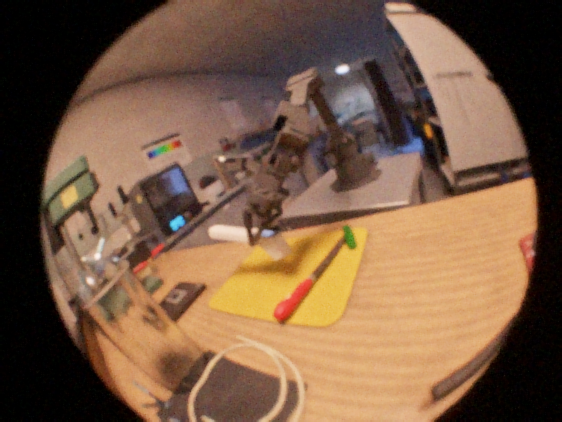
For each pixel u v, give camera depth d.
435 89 0.986
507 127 0.739
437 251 0.298
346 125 6.810
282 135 0.361
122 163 1.615
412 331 0.205
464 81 0.816
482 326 0.139
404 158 0.790
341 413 0.148
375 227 0.458
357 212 0.592
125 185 1.638
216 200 1.922
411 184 0.557
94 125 1.273
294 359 0.248
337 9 1.833
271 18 1.802
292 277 0.424
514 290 0.128
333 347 0.243
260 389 0.214
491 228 0.251
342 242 0.447
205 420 0.168
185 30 1.323
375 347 0.214
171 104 2.172
